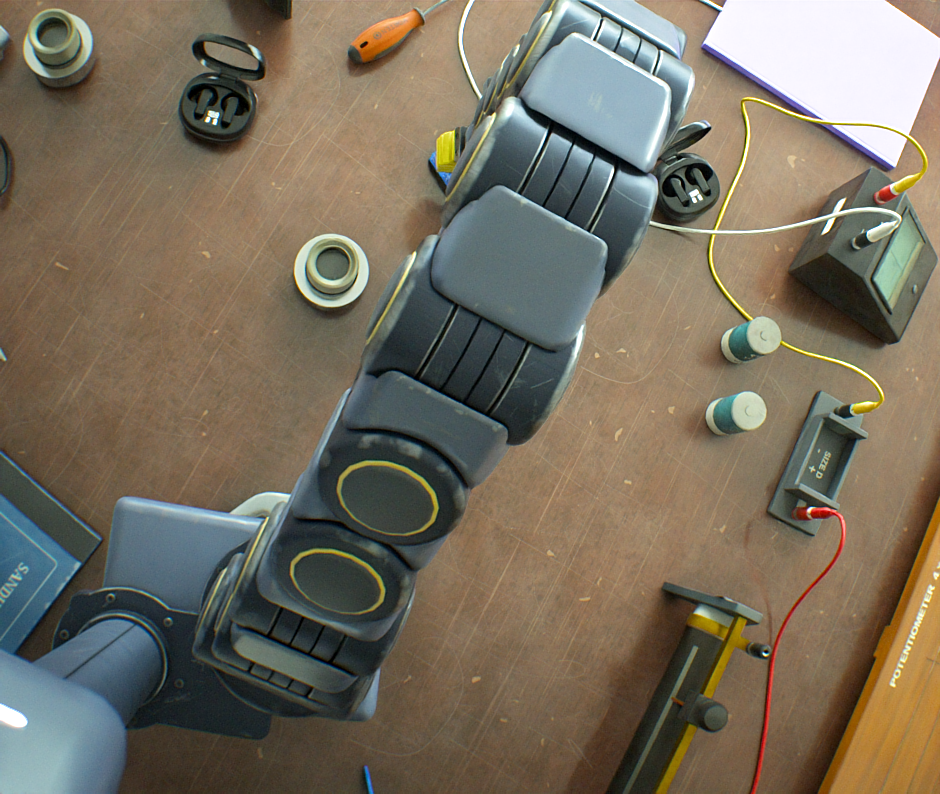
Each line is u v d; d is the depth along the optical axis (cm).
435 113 93.4
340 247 81.9
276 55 90.7
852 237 92.0
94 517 75.4
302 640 42.1
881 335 98.1
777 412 94.3
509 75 39.5
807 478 92.6
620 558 86.4
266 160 87.8
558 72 36.8
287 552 38.6
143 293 81.6
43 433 76.1
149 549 59.9
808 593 90.0
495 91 59.9
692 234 97.1
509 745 79.2
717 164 99.9
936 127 108.7
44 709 16.2
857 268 91.3
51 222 80.9
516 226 34.4
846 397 96.7
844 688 88.2
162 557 60.0
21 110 82.7
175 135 86.1
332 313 85.7
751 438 92.9
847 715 87.5
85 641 46.2
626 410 90.4
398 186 90.5
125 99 85.7
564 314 34.7
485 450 35.6
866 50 107.7
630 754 76.8
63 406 77.2
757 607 88.4
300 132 89.4
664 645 85.2
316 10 93.0
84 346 79.0
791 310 97.7
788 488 90.7
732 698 85.3
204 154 86.4
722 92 102.4
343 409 38.4
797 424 94.5
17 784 14.4
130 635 52.6
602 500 87.5
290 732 74.8
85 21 86.5
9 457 74.2
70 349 78.6
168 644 57.9
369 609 39.6
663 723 77.2
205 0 90.3
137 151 84.8
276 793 72.9
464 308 34.5
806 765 85.2
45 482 75.0
